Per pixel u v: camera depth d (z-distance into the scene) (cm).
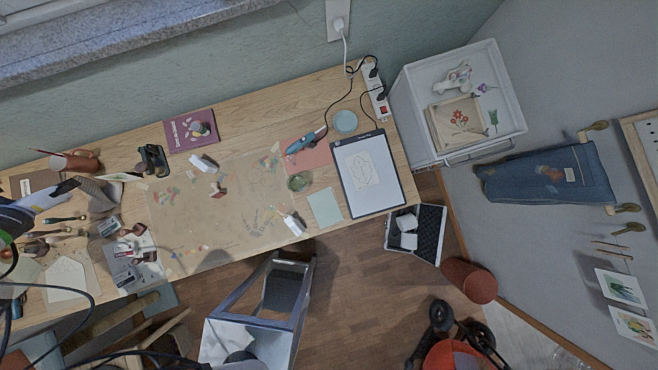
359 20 55.0
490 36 73.7
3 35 39.2
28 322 66.6
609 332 65.7
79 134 65.1
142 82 52.9
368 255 140.3
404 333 137.9
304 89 69.1
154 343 129.3
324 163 67.6
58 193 51.6
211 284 140.5
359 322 138.5
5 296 41.2
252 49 53.5
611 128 50.8
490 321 137.7
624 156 50.1
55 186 51.5
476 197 108.5
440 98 65.7
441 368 126.1
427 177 142.3
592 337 71.6
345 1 47.3
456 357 116.8
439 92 64.1
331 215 66.9
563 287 76.3
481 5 64.3
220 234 67.2
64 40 39.0
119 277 65.5
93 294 66.7
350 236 141.0
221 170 68.1
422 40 72.7
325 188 67.3
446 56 65.0
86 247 67.5
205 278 140.7
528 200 71.4
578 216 64.1
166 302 137.9
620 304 56.3
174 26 39.3
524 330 137.2
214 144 68.6
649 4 40.3
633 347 60.6
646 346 57.5
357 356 137.5
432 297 138.7
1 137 56.3
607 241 58.8
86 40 39.0
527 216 81.9
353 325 138.4
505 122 65.1
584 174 53.5
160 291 138.3
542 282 84.7
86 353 108.2
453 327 137.7
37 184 66.9
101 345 114.9
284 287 108.5
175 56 48.5
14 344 82.6
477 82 65.8
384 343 137.7
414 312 138.4
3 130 54.2
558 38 55.4
